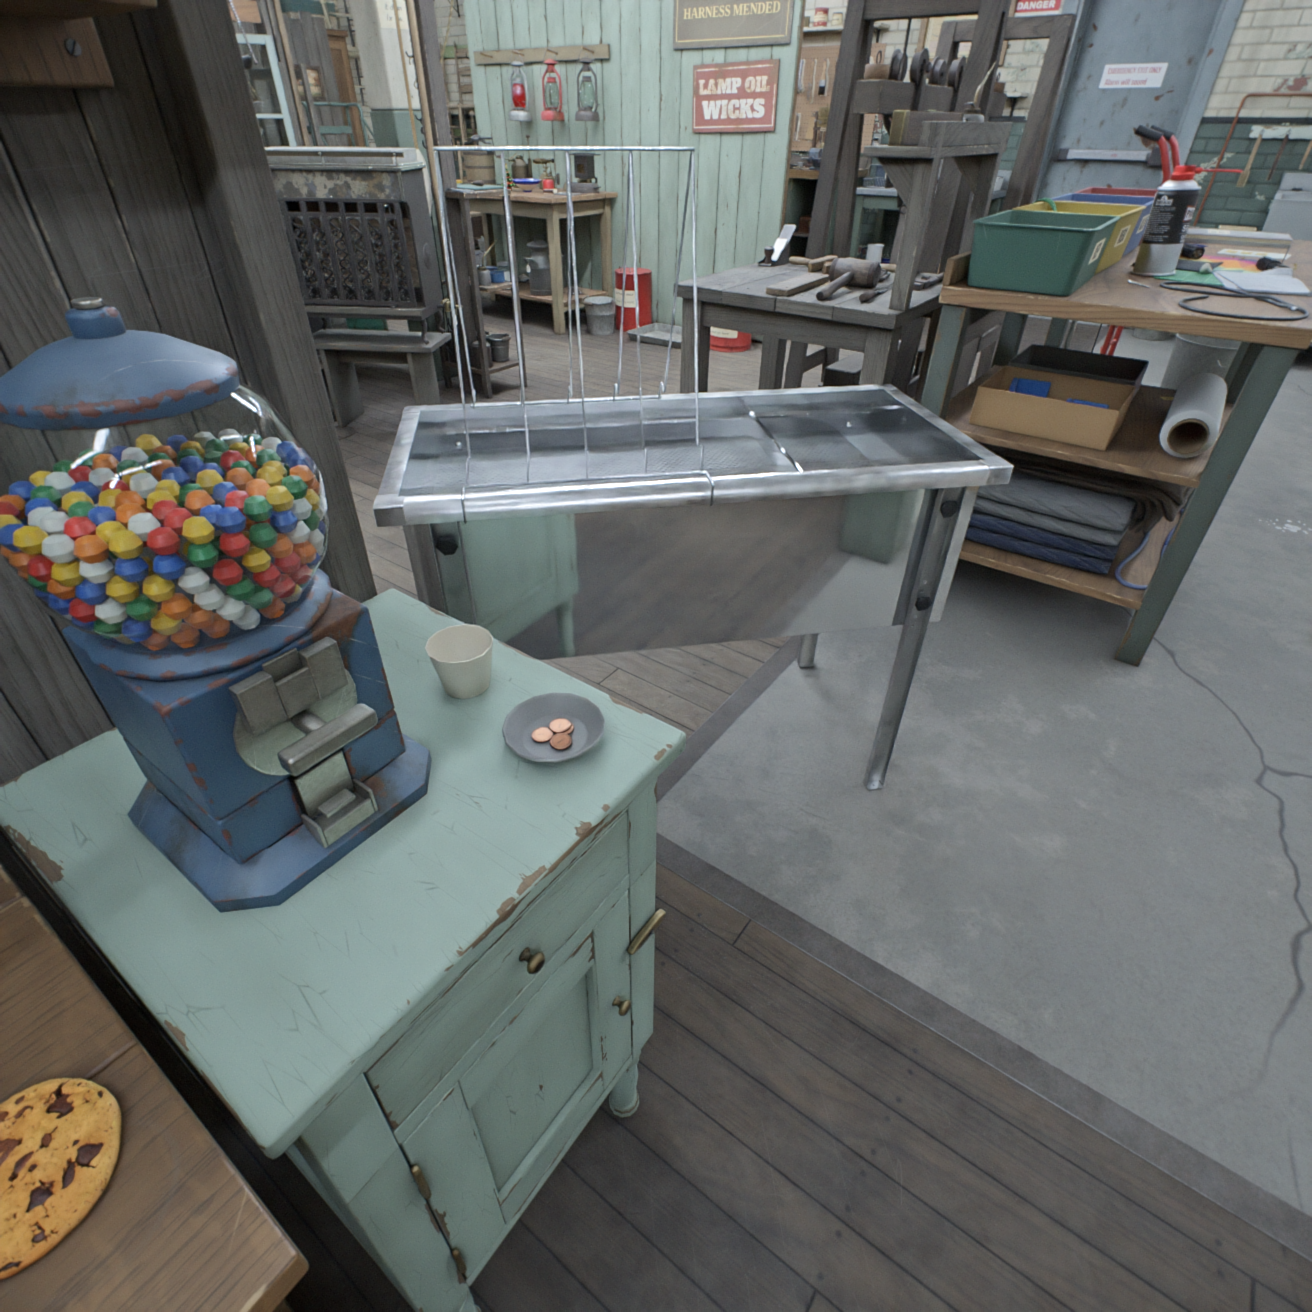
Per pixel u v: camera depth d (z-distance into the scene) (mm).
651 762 619
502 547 1132
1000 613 2163
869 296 2016
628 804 601
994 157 2106
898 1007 1195
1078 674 1925
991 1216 968
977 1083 1102
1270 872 1418
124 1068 398
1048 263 1662
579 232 5194
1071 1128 1054
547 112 4715
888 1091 1092
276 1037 431
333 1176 481
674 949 1277
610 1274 917
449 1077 561
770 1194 986
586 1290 904
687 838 1476
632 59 4400
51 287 542
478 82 5106
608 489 1087
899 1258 932
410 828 559
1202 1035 1163
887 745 1542
